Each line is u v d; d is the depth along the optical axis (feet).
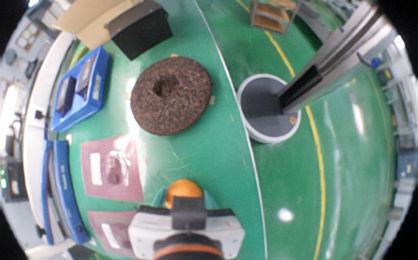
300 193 2.977
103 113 0.918
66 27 0.465
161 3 1.175
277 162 3.208
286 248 2.641
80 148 0.890
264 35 3.946
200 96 0.780
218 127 0.823
